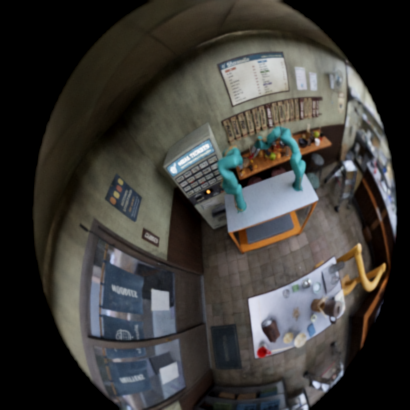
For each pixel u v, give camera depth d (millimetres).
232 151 860
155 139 1254
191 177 1350
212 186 1513
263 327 630
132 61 212
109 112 468
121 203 878
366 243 613
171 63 633
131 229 946
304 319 552
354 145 1033
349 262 848
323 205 1532
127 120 935
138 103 845
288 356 816
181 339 1033
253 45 512
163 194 1617
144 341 613
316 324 460
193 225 2313
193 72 764
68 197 301
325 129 1113
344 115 689
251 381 811
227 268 1975
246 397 536
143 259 1052
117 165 871
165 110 1020
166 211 1597
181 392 496
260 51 555
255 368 941
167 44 283
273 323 611
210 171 1330
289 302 695
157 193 1485
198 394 612
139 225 1063
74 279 247
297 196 1030
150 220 1246
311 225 1554
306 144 1194
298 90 808
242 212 1265
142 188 1217
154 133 1191
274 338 521
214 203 1769
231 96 997
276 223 1675
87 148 440
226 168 851
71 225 319
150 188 1362
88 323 225
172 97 929
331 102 687
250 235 1799
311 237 1481
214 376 1061
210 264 2148
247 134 1353
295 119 1123
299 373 499
